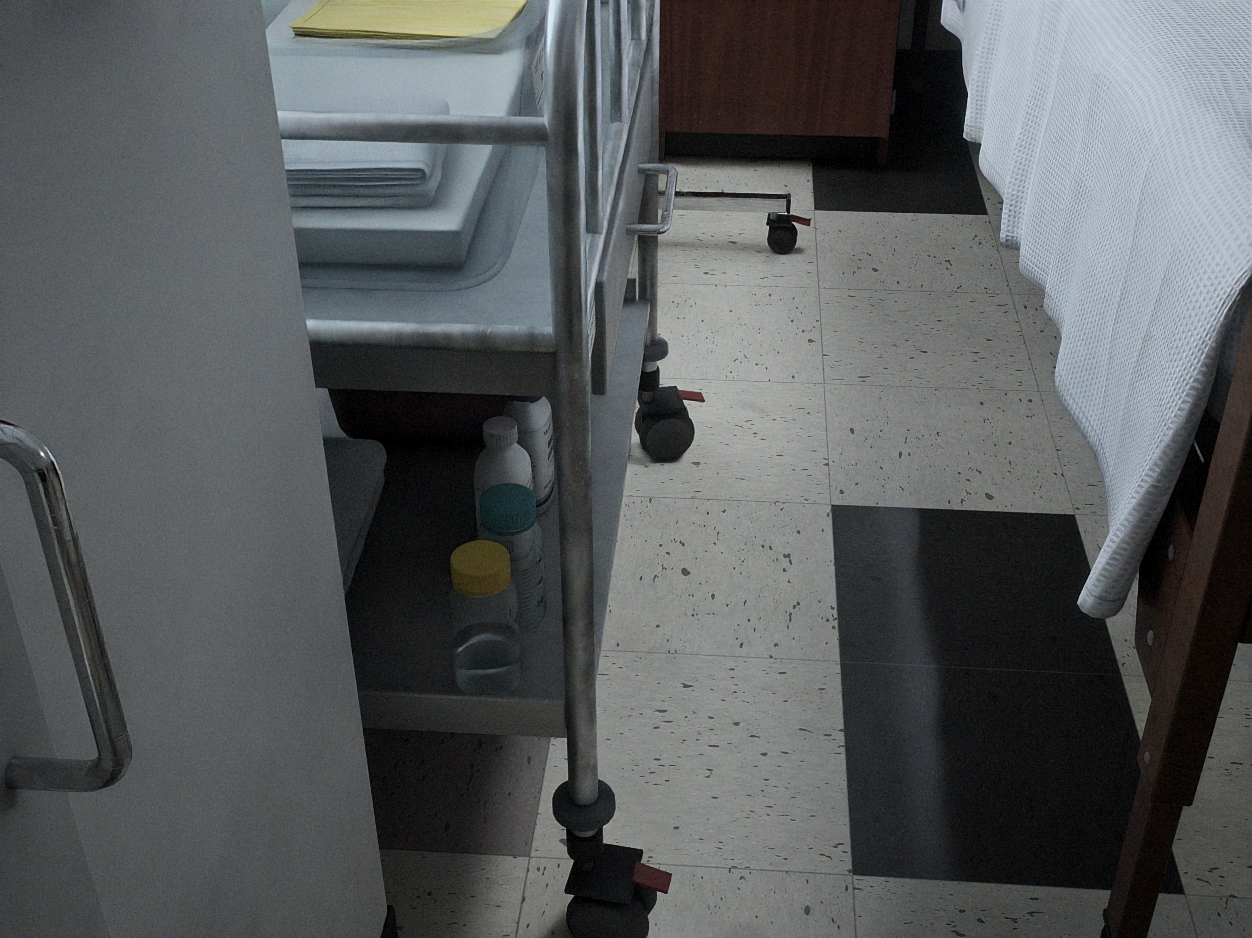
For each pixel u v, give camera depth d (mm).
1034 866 1428
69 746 632
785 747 1560
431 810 1489
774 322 2333
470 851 1445
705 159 2880
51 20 590
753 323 2330
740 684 1641
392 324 1035
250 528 858
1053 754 1551
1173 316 1086
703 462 2006
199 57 750
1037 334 2298
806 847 1448
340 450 1496
